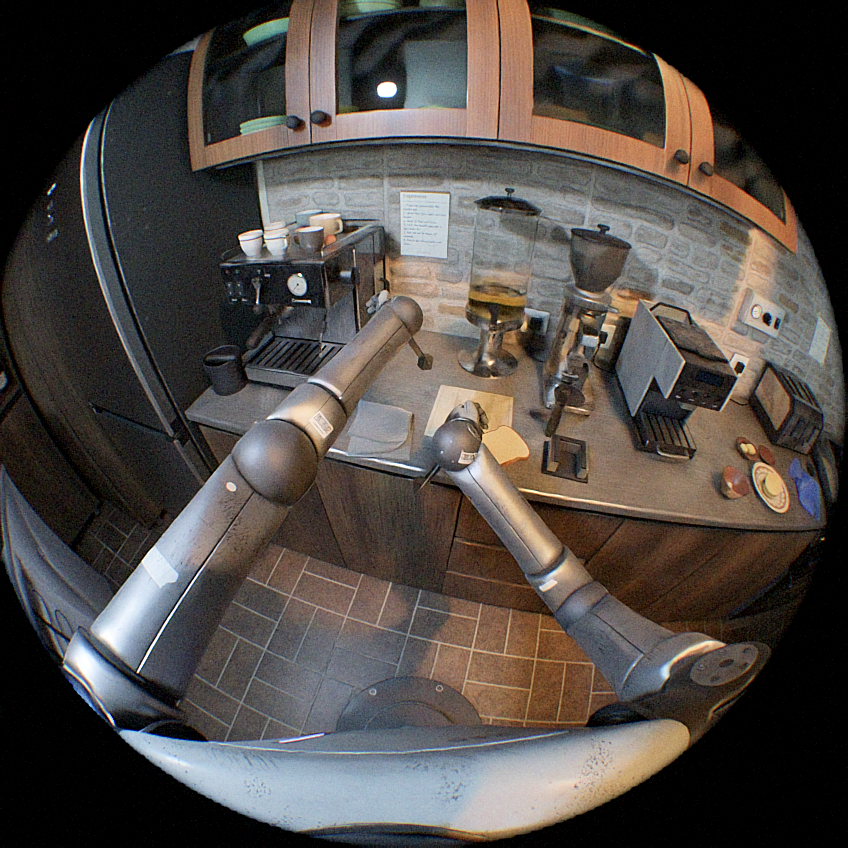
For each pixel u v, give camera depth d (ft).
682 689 0.380
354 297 2.820
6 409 2.552
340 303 2.882
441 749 0.337
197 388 3.090
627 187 2.274
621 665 0.744
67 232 1.481
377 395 2.985
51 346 2.505
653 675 0.559
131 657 0.436
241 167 2.775
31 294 1.961
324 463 2.764
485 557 3.117
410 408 2.856
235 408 2.853
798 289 1.871
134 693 0.364
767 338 2.485
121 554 4.382
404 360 3.408
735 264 2.236
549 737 0.321
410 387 3.073
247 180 2.939
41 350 2.352
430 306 3.690
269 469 0.995
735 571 2.367
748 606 2.708
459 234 3.071
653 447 2.341
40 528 2.538
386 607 4.247
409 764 0.268
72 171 1.075
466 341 3.711
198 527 0.755
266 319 2.566
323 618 4.087
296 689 3.302
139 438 3.183
